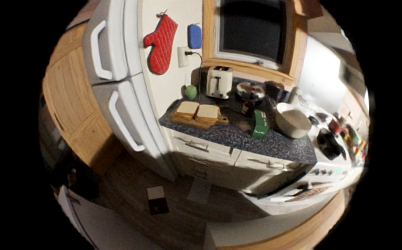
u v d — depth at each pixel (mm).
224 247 121
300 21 231
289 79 606
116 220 390
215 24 612
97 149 842
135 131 463
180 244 477
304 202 600
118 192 806
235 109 591
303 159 310
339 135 349
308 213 148
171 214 754
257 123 385
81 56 334
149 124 512
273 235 123
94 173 870
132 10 155
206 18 542
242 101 621
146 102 454
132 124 425
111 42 175
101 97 449
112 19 114
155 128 568
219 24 610
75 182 312
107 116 610
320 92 489
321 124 483
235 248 106
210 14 508
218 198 920
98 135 858
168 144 679
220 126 479
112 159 1105
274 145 382
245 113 516
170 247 426
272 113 571
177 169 1004
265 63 672
